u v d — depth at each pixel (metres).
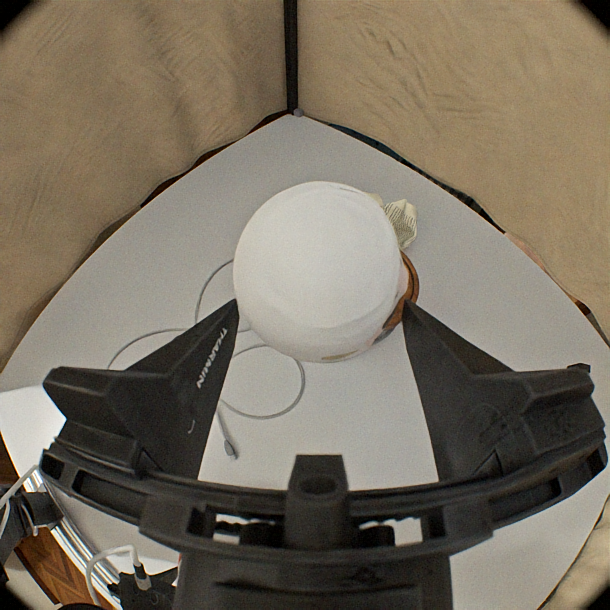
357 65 0.452
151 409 0.067
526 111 0.298
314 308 0.089
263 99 0.588
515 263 0.471
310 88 0.562
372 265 0.088
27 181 0.271
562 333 0.413
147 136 0.434
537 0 0.101
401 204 0.454
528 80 0.249
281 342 0.102
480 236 0.493
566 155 0.285
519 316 0.427
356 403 0.377
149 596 0.104
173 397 0.078
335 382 0.389
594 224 0.312
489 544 0.274
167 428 0.074
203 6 0.274
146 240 0.484
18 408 0.342
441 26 0.270
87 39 0.187
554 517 0.270
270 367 0.397
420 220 0.502
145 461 0.061
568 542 0.233
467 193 0.534
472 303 0.436
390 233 0.092
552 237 0.421
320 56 0.467
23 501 0.199
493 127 0.372
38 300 0.426
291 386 0.386
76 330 0.412
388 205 0.458
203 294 0.440
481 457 0.062
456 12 0.226
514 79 0.266
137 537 0.282
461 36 0.262
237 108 0.527
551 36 0.145
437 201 0.524
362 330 0.094
